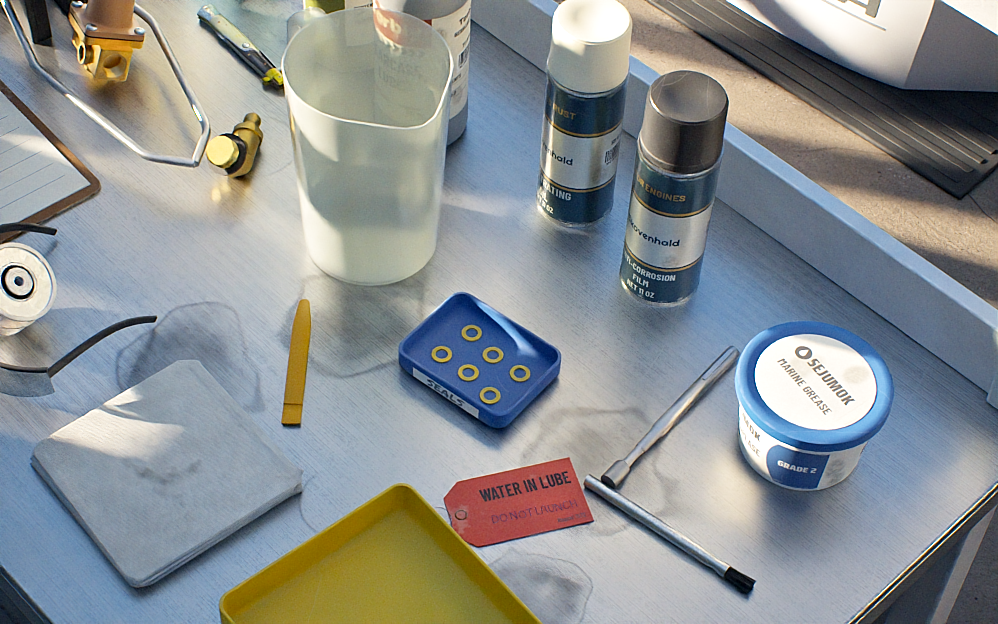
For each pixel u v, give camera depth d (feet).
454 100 5.153
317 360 4.755
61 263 4.943
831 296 4.963
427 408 4.666
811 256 5.007
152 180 5.158
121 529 4.334
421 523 4.406
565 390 4.719
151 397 4.592
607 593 4.326
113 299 4.866
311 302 4.884
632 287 4.910
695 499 4.511
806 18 9.396
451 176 5.209
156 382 4.623
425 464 4.551
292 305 4.874
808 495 4.531
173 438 4.511
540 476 4.532
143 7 5.639
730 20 9.661
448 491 4.501
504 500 4.482
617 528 4.447
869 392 4.427
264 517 4.432
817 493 4.536
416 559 4.354
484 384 4.706
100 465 4.451
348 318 4.852
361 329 4.829
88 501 4.382
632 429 4.645
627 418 4.667
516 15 5.457
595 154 4.880
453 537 4.293
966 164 9.024
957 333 4.723
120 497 4.393
